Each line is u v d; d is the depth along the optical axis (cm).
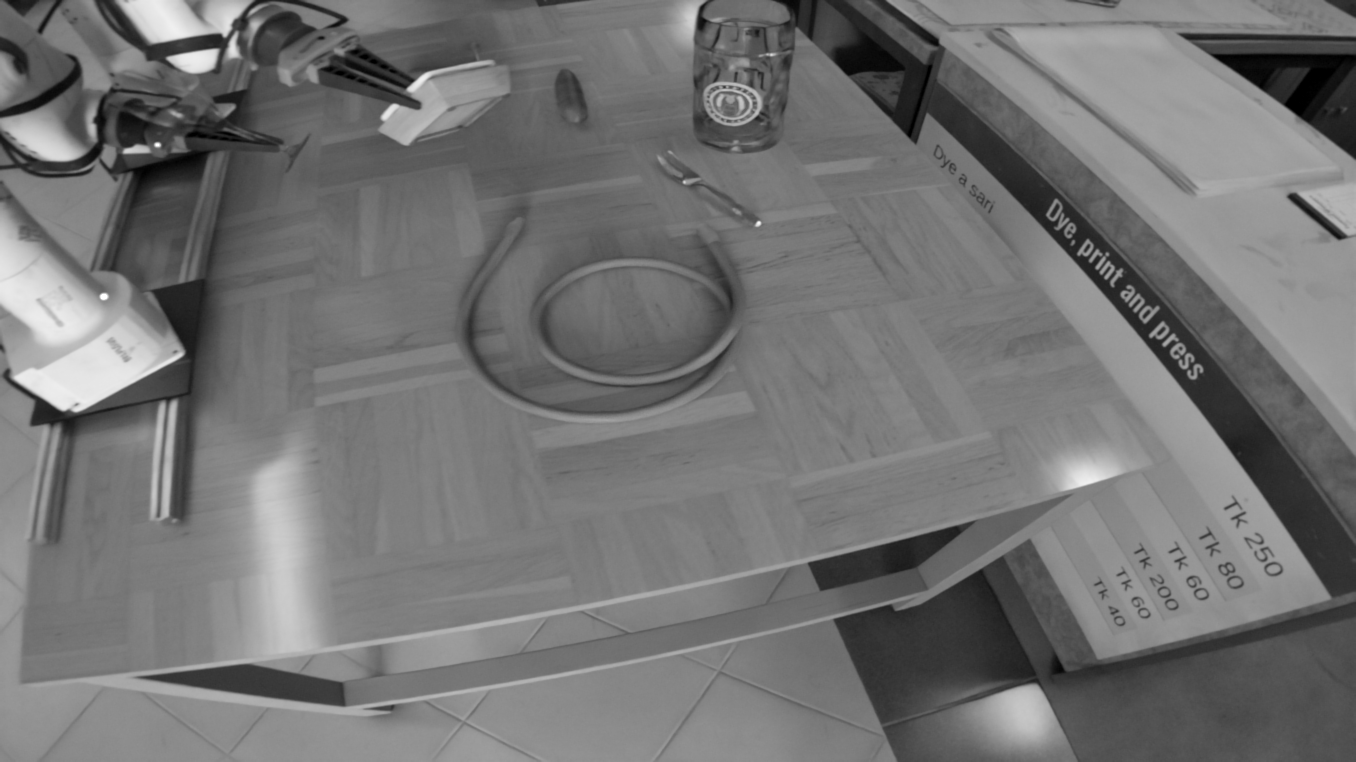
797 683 120.7
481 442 62.9
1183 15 113.7
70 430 63.5
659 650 104.5
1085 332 89.5
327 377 67.4
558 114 92.8
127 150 88.3
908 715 116.2
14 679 117.1
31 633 51.2
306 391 66.5
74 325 58.0
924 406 64.4
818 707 117.9
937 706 116.9
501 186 83.7
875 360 67.6
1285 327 62.2
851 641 125.0
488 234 78.7
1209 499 74.6
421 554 56.7
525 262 75.9
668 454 62.0
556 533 57.8
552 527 58.1
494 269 75.4
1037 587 118.3
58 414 62.1
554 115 92.6
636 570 55.8
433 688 100.7
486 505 59.3
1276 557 66.0
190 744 112.0
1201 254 68.3
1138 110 82.1
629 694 120.1
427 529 58.0
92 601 53.3
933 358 67.6
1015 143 91.3
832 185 82.9
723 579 56.6
